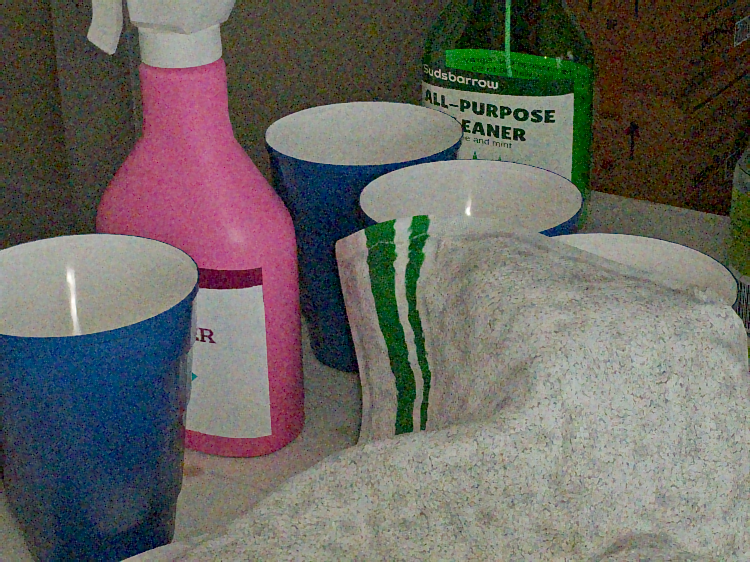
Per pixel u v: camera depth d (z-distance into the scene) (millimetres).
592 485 534
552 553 534
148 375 578
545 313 551
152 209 673
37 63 2623
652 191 2815
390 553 535
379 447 553
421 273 623
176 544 628
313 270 755
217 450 704
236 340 678
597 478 534
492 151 917
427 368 621
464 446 533
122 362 568
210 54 654
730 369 536
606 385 535
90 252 644
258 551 535
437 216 629
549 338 542
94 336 557
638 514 540
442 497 536
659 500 539
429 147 794
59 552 614
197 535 649
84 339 556
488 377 563
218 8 646
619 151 2823
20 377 565
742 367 541
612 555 411
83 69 2356
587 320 545
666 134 2758
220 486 684
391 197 706
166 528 631
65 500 596
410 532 540
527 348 544
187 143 663
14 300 638
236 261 662
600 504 538
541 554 534
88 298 650
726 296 593
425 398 622
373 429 667
